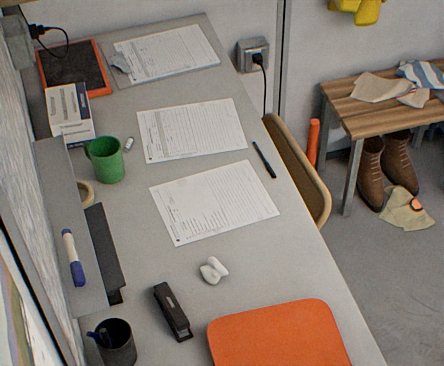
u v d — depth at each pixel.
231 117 1.870
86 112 1.751
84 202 1.672
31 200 0.998
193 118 1.868
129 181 1.742
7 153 0.828
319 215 1.819
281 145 1.937
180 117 1.870
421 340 2.430
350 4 2.135
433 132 2.930
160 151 1.799
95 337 1.361
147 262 1.603
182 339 1.481
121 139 1.826
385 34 2.443
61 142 1.332
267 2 2.183
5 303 0.588
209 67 1.989
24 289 0.760
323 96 2.602
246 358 1.422
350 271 2.593
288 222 1.668
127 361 1.422
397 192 2.775
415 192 2.779
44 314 0.892
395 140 2.703
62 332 0.880
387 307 2.505
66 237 1.179
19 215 0.778
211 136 1.829
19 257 0.739
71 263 1.149
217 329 1.460
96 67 1.963
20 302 0.682
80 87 1.805
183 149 1.803
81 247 1.190
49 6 1.961
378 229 2.704
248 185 1.732
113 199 1.709
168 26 2.100
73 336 1.076
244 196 1.712
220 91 1.931
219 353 1.429
